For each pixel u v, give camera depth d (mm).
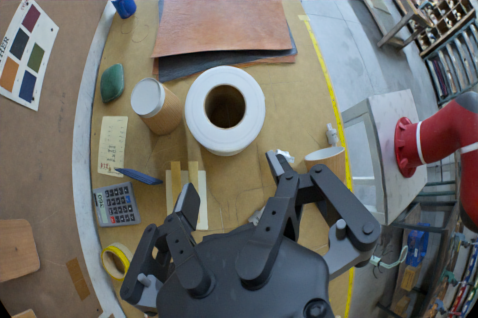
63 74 259
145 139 376
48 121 207
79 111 334
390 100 424
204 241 76
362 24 1812
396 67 1697
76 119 319
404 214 1178
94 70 408
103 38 446
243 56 442
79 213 263
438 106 1714
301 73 452
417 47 2031
